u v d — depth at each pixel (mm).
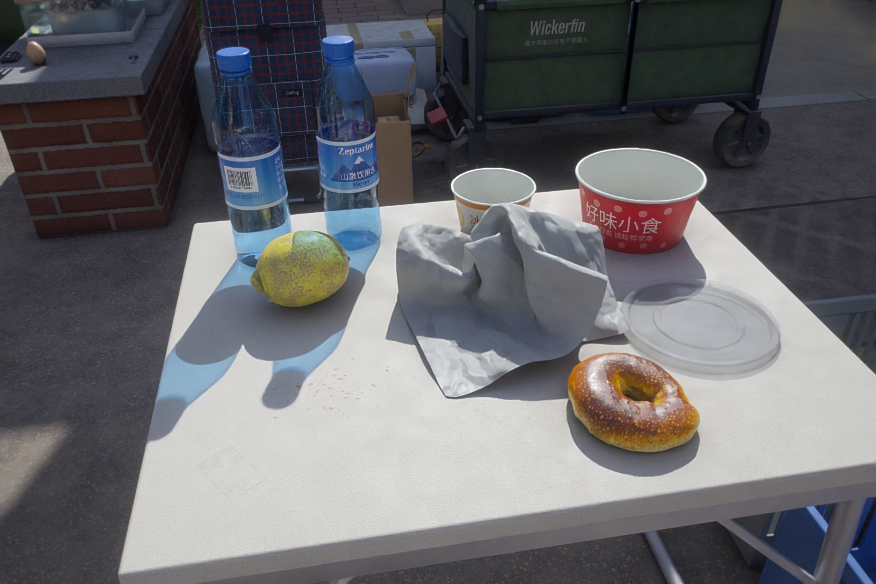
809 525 927
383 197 2115
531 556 1158
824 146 2466
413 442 591
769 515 1065
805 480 560
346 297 763
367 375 660
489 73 2012
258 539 516
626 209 789
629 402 586
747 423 603
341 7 4194
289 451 584
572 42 2003
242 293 772
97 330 1670
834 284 1778
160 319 1701
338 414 619
